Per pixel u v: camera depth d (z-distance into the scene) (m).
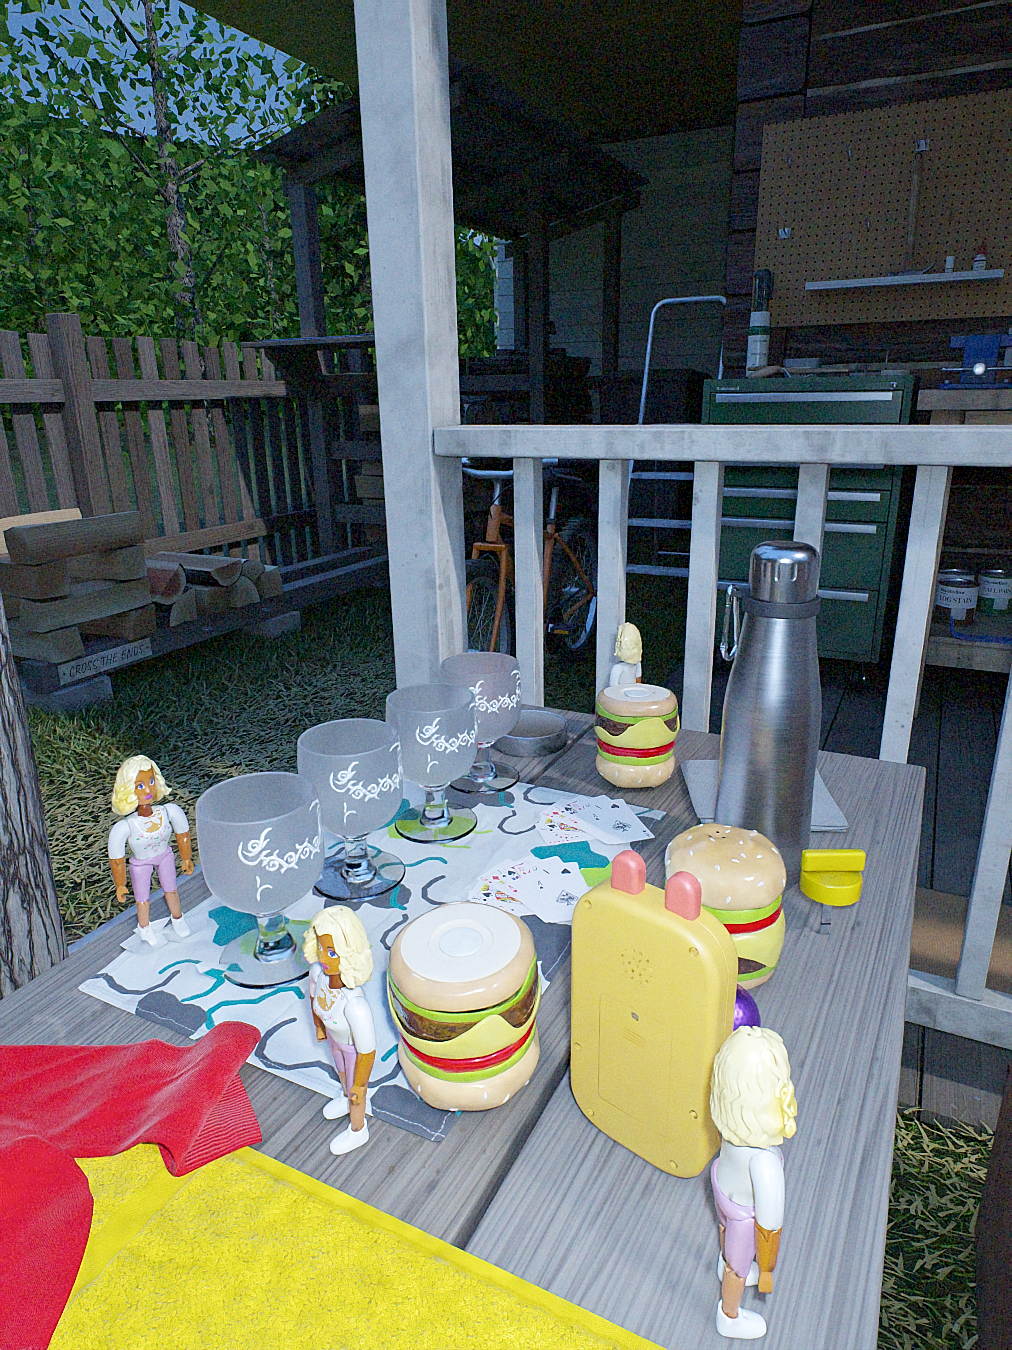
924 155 2.535
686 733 0.945
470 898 0.638
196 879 0.675
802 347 2.855
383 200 1.124
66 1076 0.478
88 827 1.932
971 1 2.410
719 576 2.709
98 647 2.657
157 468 3.772
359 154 3.853
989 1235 0.873
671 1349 0.338
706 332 5.739
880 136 2.570
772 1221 0.306
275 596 3.340
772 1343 0.340
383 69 1.073
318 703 2.779
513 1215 0.395
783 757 0.600
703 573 1.106
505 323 6.352
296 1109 0.456
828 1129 0.437
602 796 0.794
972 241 2.543
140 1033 0.512
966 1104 1.144
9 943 0.654
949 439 0.913
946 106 2.479
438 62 1.098
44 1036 0.511
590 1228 0.388
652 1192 0.405
